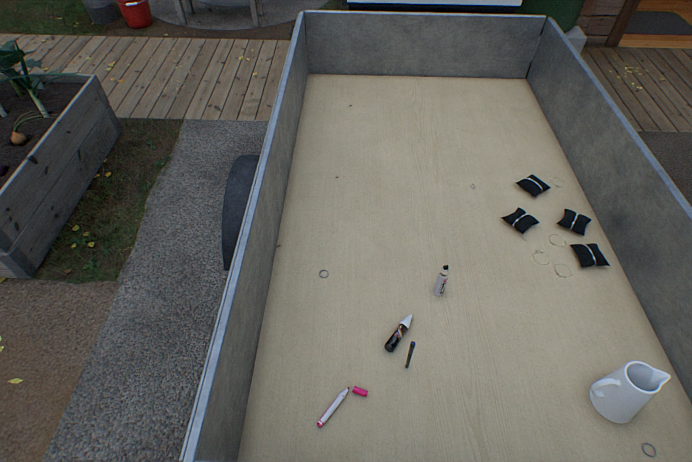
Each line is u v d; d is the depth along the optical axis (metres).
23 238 2.035
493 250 1.522
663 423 1.127
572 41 3.045
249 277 1.134
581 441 1.095
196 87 3.241
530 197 1.710
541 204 1.683
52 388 1.750
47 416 1.679
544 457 1.069
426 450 1.077
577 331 1.307
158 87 3.234
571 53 1.863
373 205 1.670
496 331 1.305
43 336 1.900
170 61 3.490
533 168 1.833
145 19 3.848
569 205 1.681
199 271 2.136
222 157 2.710
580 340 1.287
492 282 1.428
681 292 1.207
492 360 1.241
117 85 3.249
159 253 2.208
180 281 2.096
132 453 1.596
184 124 2.937
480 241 1.550
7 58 2.289
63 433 1.639
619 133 1.509
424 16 2.129
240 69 3.417
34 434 1.635
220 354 0.897
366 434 1.101
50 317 1.961
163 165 2.656
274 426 1.112
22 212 2.025
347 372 1.212
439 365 1.229
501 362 1.237
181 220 2.358
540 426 1.119
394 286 1.413
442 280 1.326
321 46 2.256
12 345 1.870
